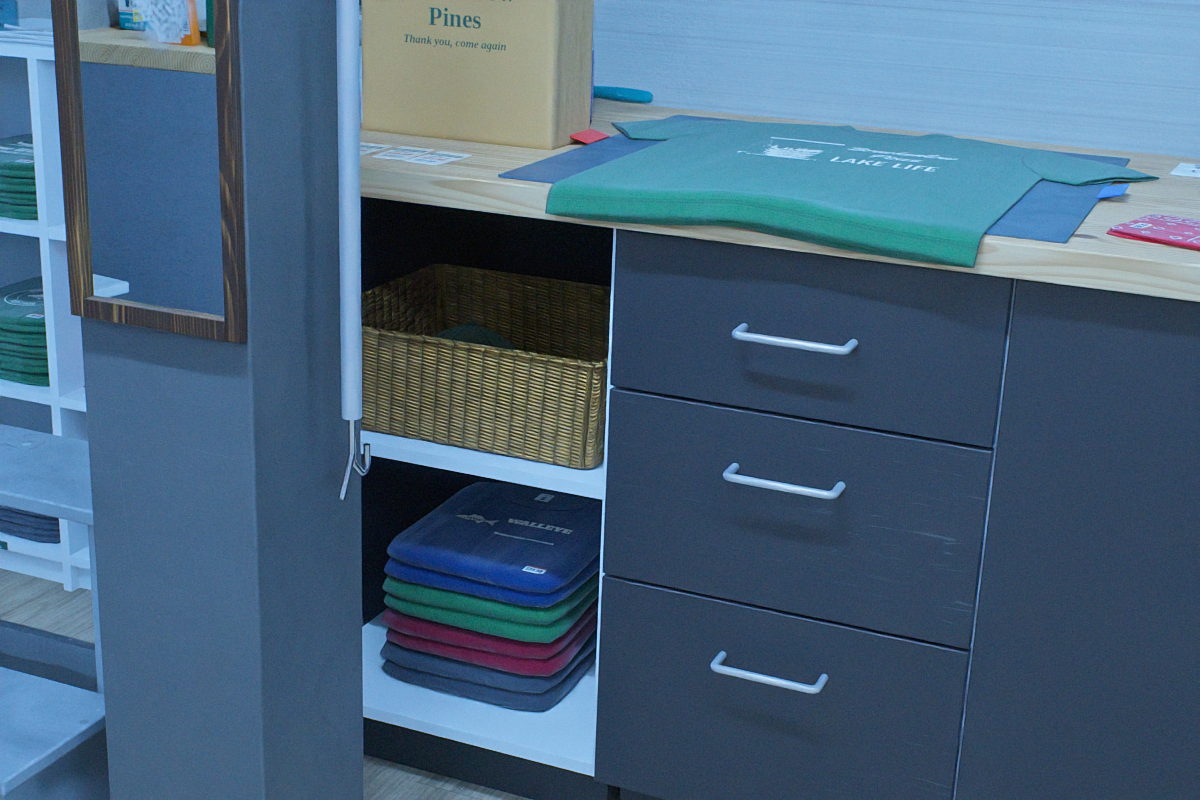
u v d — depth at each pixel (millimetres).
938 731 1921
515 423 2115
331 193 1709
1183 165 2212
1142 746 1827
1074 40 2317
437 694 2315
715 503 1955
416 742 2335
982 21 2359
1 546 2897
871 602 1910
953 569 1859
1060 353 1745
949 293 1775
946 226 1731
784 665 1977
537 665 2258
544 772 2260
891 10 2405
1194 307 1679
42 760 1872
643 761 2095
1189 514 1738
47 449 2101
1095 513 1777
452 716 2257
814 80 2478
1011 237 1728
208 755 1786
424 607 2291
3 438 2134
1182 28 2257
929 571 1871
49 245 2673
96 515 1756
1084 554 1794
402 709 2270
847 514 1892
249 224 1582
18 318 2780
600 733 2109
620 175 1942
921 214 1786
